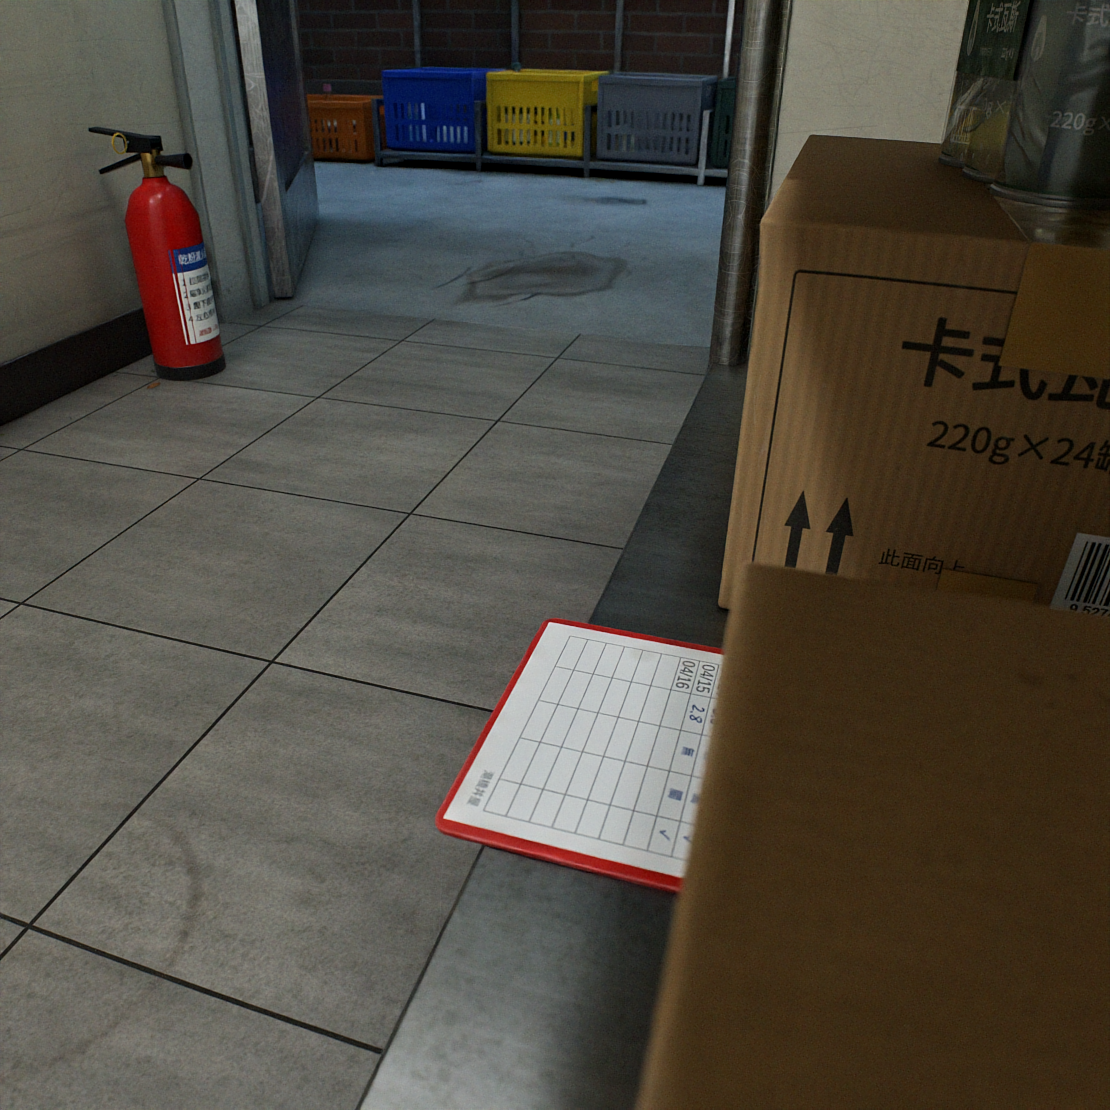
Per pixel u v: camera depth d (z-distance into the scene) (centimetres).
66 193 130.6
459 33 365.6
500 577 93.6
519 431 126.6
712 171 321.2
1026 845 14.8
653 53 348.6
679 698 43.4
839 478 44.6
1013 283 37.6
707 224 260.8
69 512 104.5
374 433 125.3
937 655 19.4
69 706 74.9
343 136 362.8
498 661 81.5
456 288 193.3
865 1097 11.2
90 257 137.5
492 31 361.6
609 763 39.5
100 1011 51.5
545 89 326.5
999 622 20.5
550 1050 28.6
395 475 114.0
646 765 39.5
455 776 69.0
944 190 48.4
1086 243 36.7
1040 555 43.4
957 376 40.3
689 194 307.5
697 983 12.6
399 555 97.1
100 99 133.2
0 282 122.4
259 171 170.0
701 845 14.8
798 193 45.7
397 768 69.6
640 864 34.8
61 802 65.6
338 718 74.5
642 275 205.7
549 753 40.0
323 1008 52.3
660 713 42.4
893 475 43.6
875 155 61.6
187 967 54.3
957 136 56.9
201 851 62.1
